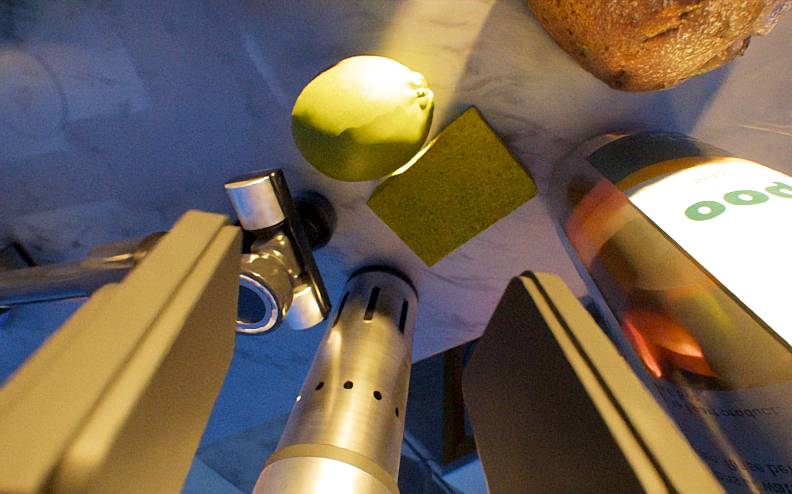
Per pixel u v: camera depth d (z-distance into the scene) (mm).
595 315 1326
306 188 245
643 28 116
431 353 299
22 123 250
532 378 54
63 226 288
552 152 213
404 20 192
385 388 181
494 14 186
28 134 254
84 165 259
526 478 52
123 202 270
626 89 148
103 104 236
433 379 1588
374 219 249
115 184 263
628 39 120
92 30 215
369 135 162
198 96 225
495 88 201
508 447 57
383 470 149
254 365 335
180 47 213
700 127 197
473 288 264
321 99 162
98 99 235
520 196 202
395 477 159
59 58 226
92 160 257
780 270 86
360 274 261
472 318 277
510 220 236
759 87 185
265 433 1942
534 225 236
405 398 194
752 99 188
